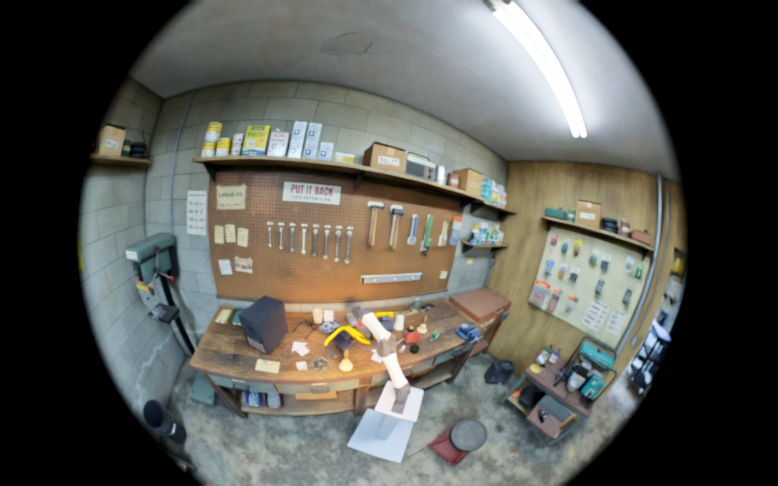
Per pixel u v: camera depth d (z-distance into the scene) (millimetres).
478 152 1695
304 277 1288
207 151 637
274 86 836
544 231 1503
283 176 1064
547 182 1424
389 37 509
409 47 574
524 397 956
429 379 1462
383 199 1391
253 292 1139
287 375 713
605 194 722
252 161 829
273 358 796
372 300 1565
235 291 1071
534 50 241
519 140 1272
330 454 623
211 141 636
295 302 1290
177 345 747
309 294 1334
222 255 981
